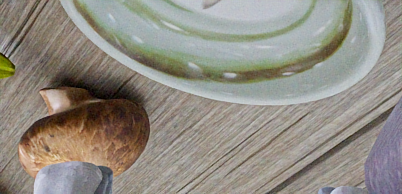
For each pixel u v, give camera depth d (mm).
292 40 363
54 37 417
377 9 318
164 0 364
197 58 376
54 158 421
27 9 405
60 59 429
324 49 357
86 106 419
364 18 329
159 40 374
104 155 420
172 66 376
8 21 415
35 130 421
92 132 415
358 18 336
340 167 445
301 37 360
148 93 434
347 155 438
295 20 356
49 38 418
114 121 418
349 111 410
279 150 446
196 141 456
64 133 415
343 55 350
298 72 366
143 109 433
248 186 478
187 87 377
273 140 441
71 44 418
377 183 70
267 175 466
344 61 350
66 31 411
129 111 424
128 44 371
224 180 479
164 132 457
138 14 368
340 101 406
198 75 377
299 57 364
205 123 443
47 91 433
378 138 72
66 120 415
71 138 415
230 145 452
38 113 469
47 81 445
